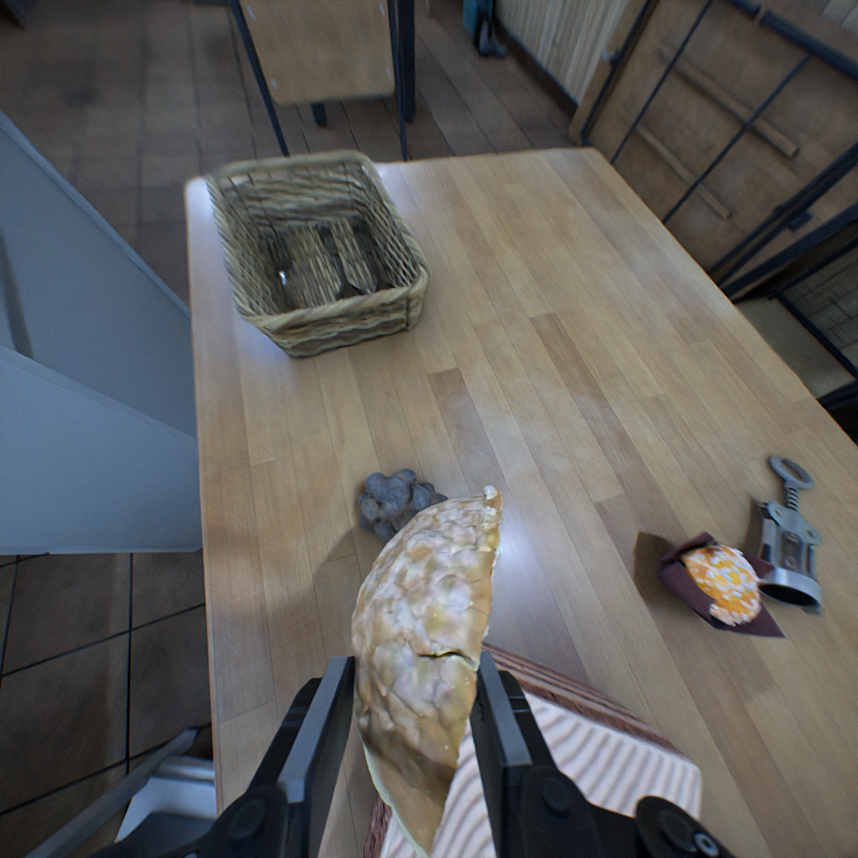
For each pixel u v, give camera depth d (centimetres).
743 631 21.6
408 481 23.4
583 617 25.4
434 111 201.1
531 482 29.5
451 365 34.0
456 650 7.2
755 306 130.2
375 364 33.1
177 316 89.1
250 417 29.5
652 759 15.9
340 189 38.0
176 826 56.3
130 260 78.5
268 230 38.3
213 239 38.1
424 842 6.6
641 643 25.0
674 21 142.0
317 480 27.7
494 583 25.7
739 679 24.7
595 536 28.1
